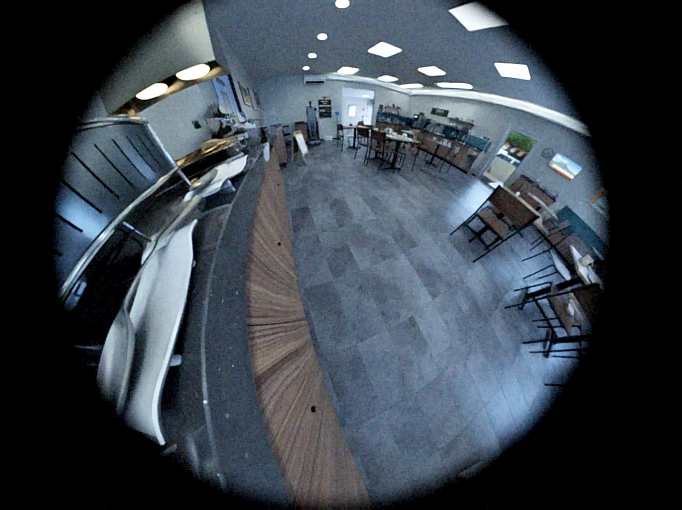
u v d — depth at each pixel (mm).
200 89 431
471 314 680
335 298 915
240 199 191
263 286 354
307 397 256
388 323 768
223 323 84
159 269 76
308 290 959
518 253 950
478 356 458
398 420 331
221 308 90
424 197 1755
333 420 296
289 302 546
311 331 763
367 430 315
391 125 4319
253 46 794
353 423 355
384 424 328
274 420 108
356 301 892
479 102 1562
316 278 1022
